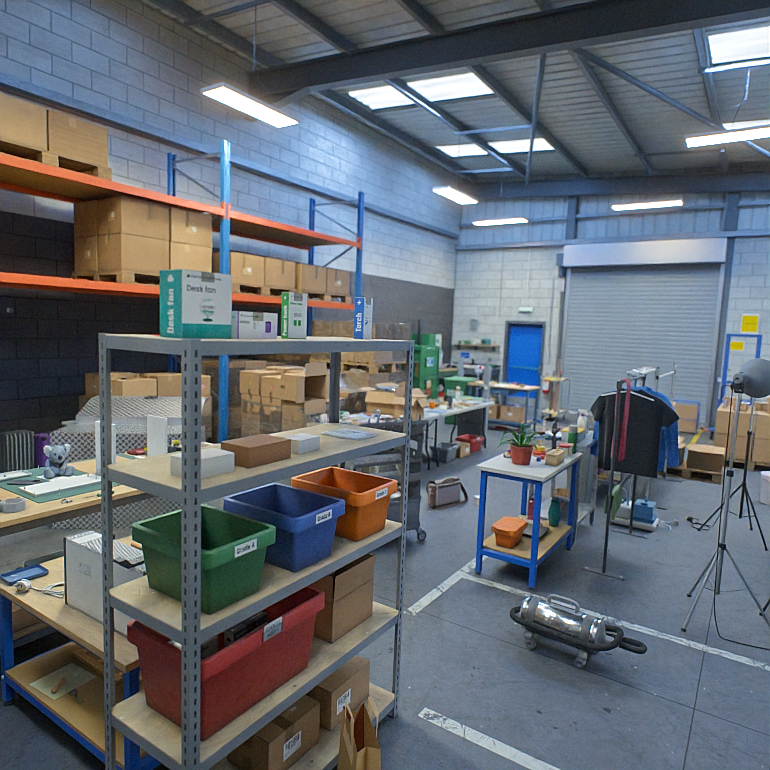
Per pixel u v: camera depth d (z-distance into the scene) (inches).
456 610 147.38
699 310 460.80
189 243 257.53
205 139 315.36
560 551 190.06
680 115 356.53
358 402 296.77
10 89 234.05
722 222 456.75
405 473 100.87
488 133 427.71
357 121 426.23
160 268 246.48
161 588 73.21
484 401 347.75
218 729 72.07
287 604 89.13
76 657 108.83
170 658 69.47
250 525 76.66
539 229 538.85
